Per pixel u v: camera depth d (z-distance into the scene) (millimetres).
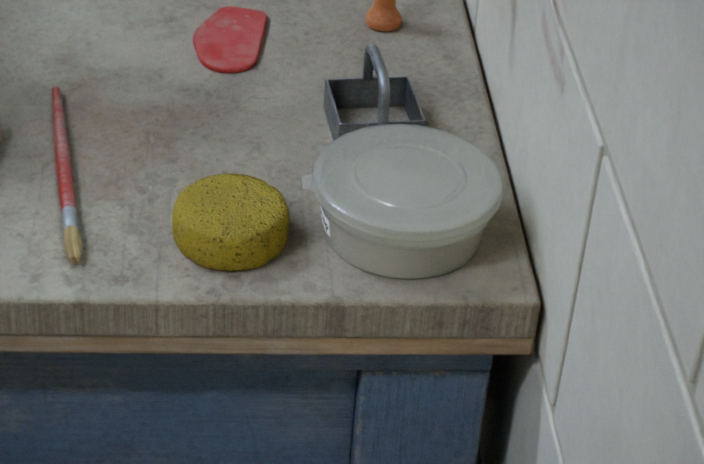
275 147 1090
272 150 1087
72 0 1243
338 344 980
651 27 745
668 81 717
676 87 704
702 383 662
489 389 1171
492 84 1172
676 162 704
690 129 683
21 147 1072
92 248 987
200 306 953
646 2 754
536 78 1013
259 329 967
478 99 1156
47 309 947
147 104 1125
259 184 1004
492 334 981
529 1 1036
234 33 1204
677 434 696
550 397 961
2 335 960
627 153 789
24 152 1068
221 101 1134
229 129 1105
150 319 957
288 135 1103
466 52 1211
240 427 1065
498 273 990
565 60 929
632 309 776
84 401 1043
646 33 754
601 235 840
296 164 1074
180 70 1165
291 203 1038
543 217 989
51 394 1038
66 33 1200
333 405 1058
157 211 1022
